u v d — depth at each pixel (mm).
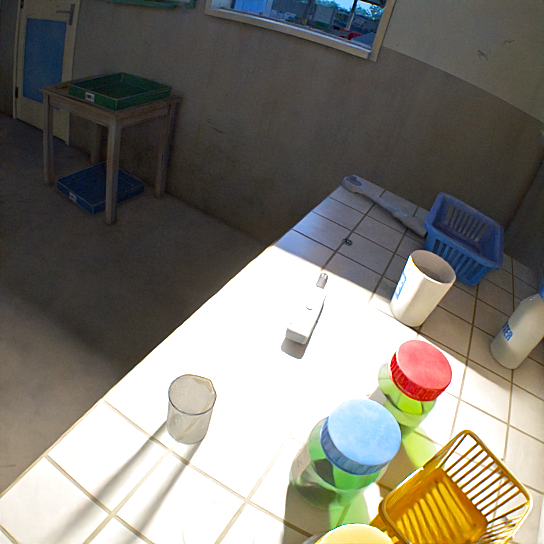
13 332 1401
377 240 861
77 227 1988
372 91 1598
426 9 1307
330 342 600
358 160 1787
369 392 479
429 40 1371
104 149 2514
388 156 1710
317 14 7029
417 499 421
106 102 1693
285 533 368
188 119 2100
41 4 2164
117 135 1771
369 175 1796
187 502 371
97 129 2351
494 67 1297
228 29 1736
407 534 382
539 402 592
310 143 1856
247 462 425
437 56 1391
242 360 537
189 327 558
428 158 1626
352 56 1558
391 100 1580
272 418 478
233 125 1995
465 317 728
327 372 554
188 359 516
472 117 1447
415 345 466
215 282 1928
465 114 1455
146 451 404
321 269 732
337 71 1623
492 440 513
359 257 792
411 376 426
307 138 1850
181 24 1824
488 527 399
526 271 956
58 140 2696
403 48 1440
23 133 2691
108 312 1624
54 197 2141
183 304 1770
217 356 532
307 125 1817
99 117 1759
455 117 1483
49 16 2186
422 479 430
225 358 532
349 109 1687
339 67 1609
